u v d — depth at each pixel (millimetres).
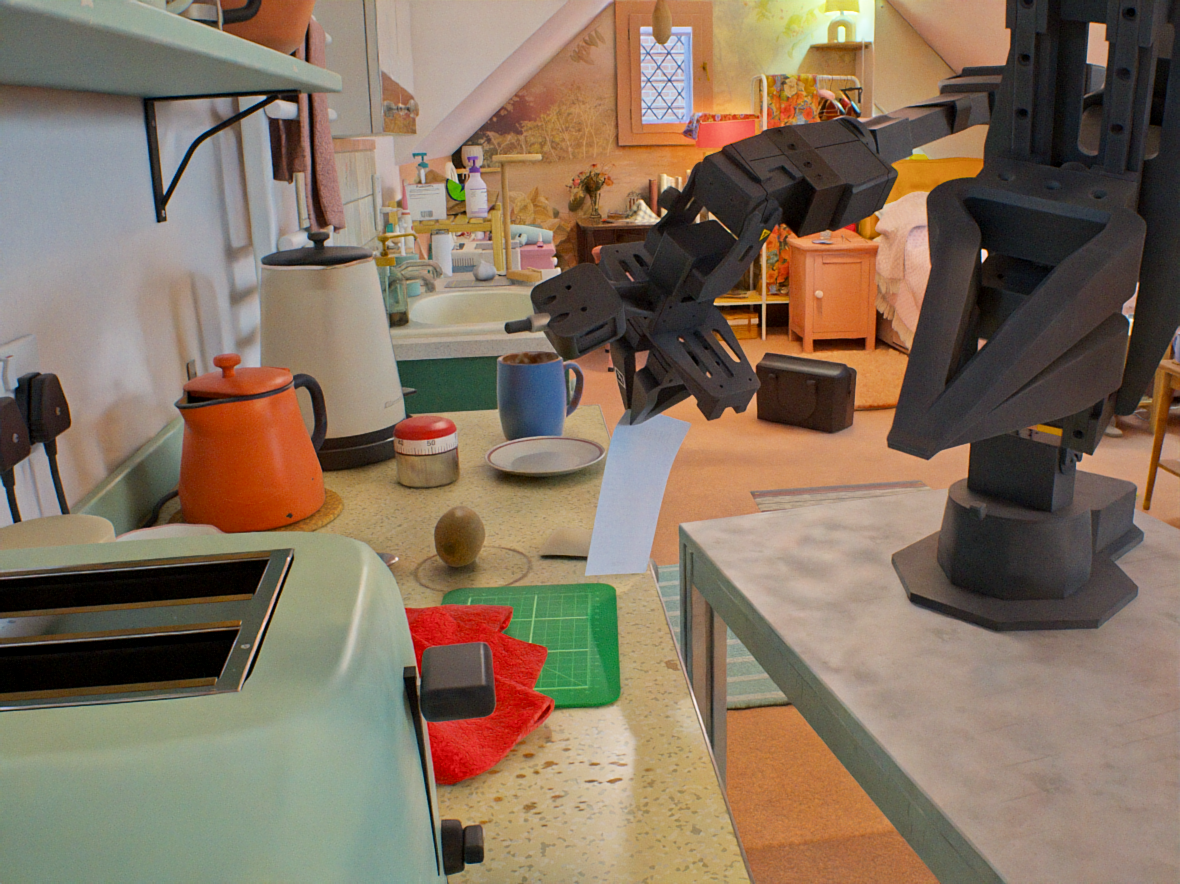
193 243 1202
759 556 987
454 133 4487
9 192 742
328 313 1070
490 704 336
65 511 769
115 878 253
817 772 2039
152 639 313
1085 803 606
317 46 1411
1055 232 251
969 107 703
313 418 1087
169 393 1098
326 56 1740
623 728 609
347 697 286
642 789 550
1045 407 247
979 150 6299
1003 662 778
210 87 946
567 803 539
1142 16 221
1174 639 803
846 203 632
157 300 1071
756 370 4523
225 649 319
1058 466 848
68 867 249
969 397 229
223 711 270
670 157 6376
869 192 637
